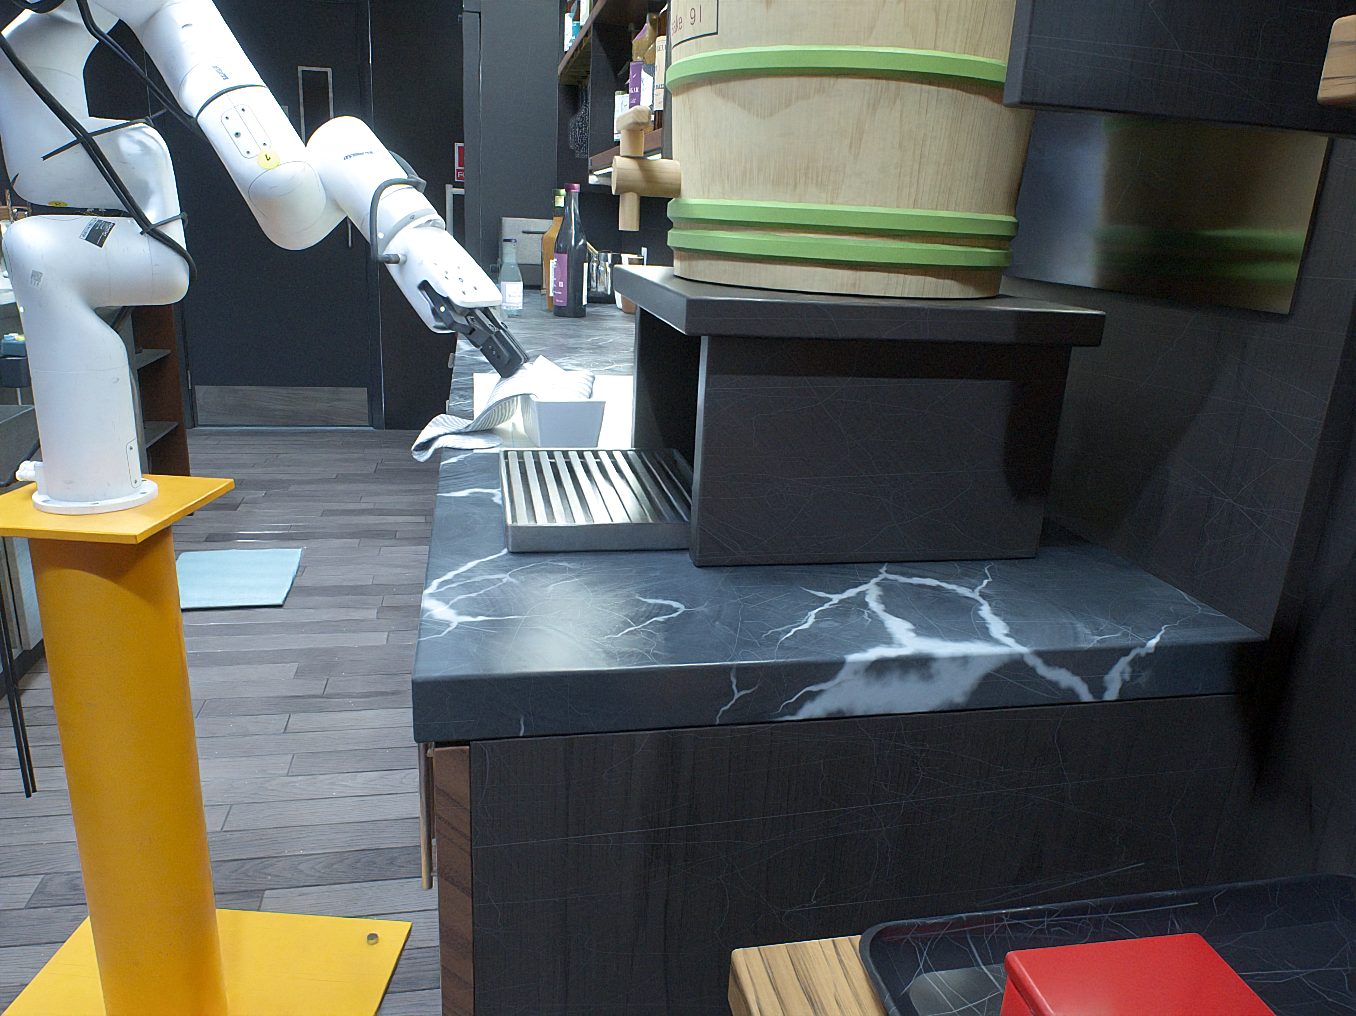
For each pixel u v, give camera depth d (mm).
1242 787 639
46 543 1033
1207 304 652
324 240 4697
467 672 504
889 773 575
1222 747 624
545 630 560
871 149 627
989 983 411
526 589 618
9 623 2179
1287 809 617
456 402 1190
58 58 987
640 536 695
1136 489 726
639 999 589
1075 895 637
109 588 1058
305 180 908
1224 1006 338
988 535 711
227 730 2131
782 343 635
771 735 550
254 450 4473
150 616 1099
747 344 630
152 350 3298
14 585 2175
